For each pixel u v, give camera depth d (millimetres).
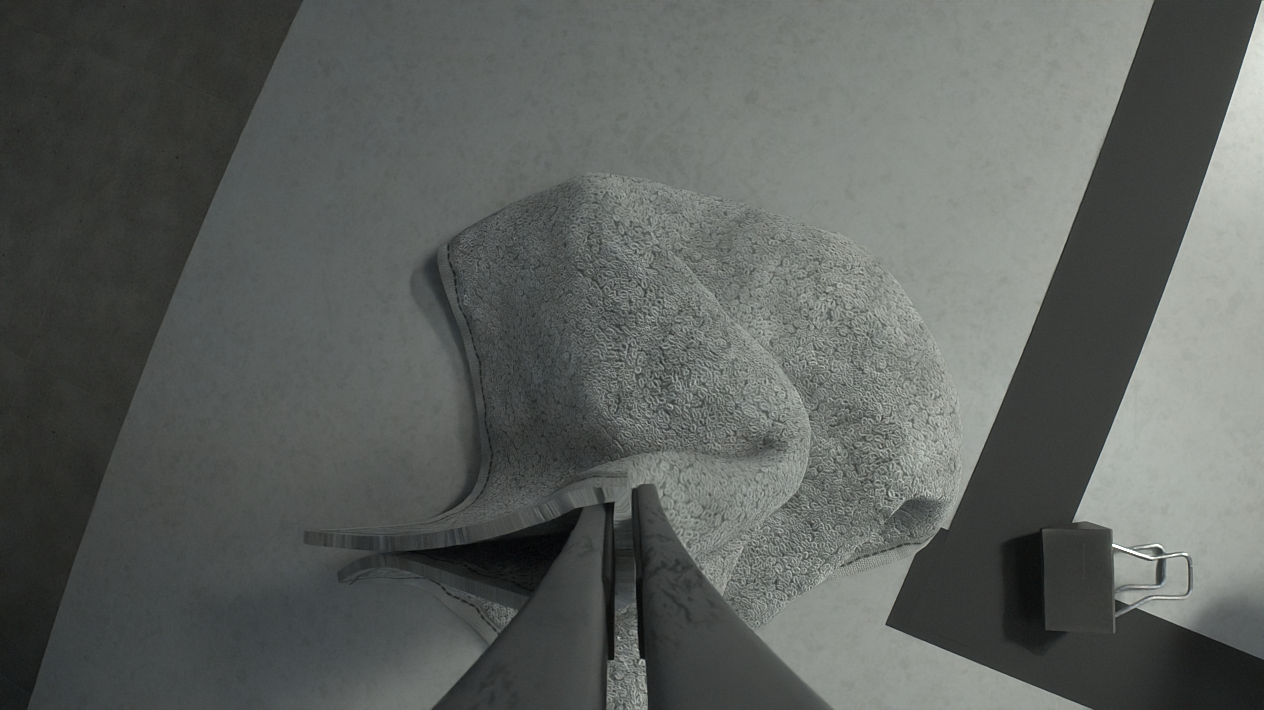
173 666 267
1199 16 246
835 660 247
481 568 190
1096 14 250
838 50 257
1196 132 244
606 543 129
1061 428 244
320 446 265
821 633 248
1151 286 244
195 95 1036
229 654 265
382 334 265
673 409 209
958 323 249
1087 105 248
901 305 229
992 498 245
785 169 256
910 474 218
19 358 1042
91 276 1037
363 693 260
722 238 237
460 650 258
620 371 214
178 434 271
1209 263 242
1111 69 248
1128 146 246
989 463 245
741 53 259
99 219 1041
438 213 266
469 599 254
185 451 270
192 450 270
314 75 273
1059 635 241
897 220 252
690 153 259
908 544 241
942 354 249
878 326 225
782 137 257
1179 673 237
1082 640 240
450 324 263
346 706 260
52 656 271
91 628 270
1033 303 247
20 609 1024
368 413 264
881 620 246
